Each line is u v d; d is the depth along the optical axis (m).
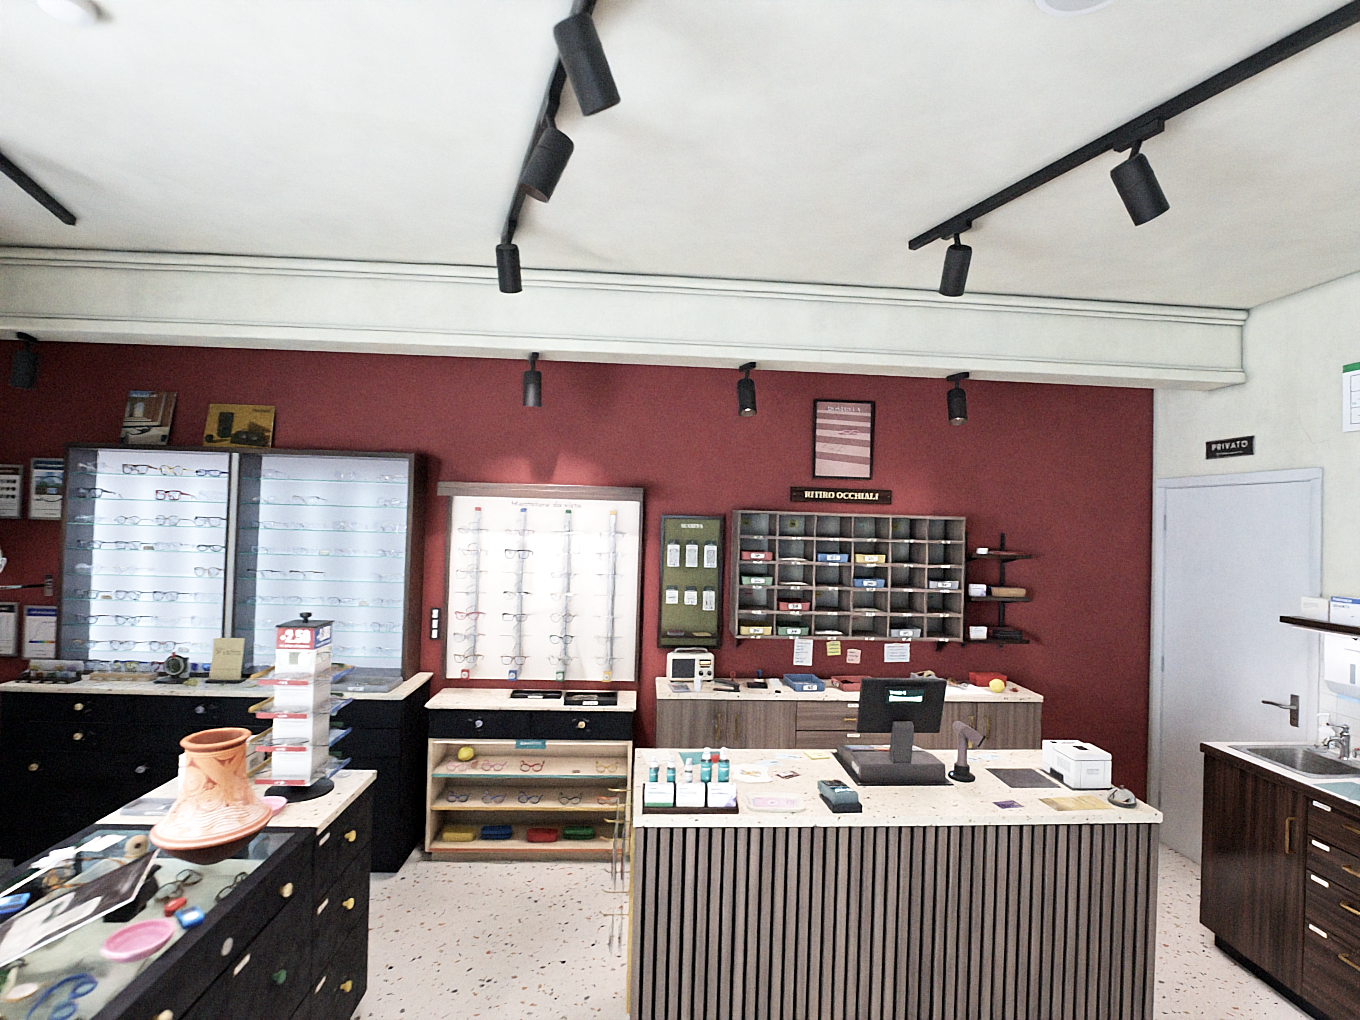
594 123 1.983
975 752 2.687
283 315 3.133
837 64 1.692
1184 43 1.564
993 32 1.559
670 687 3.556
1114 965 2.119
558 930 2.922
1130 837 2.131
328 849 2.054
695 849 2.057
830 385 3.933
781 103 1.861
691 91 1.820
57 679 3.222
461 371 3.793
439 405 3.781
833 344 3.305
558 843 3.531
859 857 2.071
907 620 3.919
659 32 1.598
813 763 2.520
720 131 2.007
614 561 3.809
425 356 3.781
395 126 2.021
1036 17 1.506
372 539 3.706
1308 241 2.594
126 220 2.729
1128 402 4.054
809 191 2.358
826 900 2.061
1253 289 3.132
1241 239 2.605
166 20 1.583
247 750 2.270
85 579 3.555
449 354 3.354
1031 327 3.376
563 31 1.364
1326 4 1.422
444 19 1.571
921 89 1.778
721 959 2.046
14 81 1.819
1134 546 4.037
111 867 1.882
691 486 3.866
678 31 1.593
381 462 3.718
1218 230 2.536
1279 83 1.687
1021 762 2.583
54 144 2.147
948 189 2.309
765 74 1.740
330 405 3.741
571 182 2.343
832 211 2.505
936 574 3.936
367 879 2.365
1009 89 1.764
